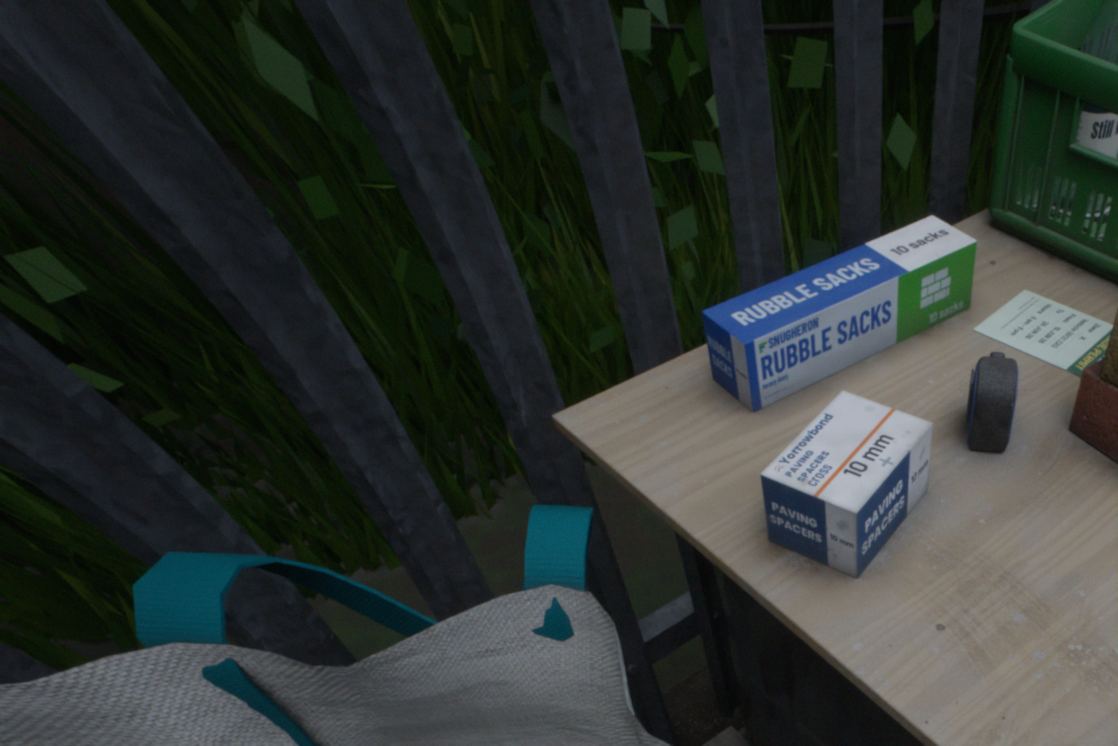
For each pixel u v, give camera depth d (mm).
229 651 612
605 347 1911
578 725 740
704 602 1226
